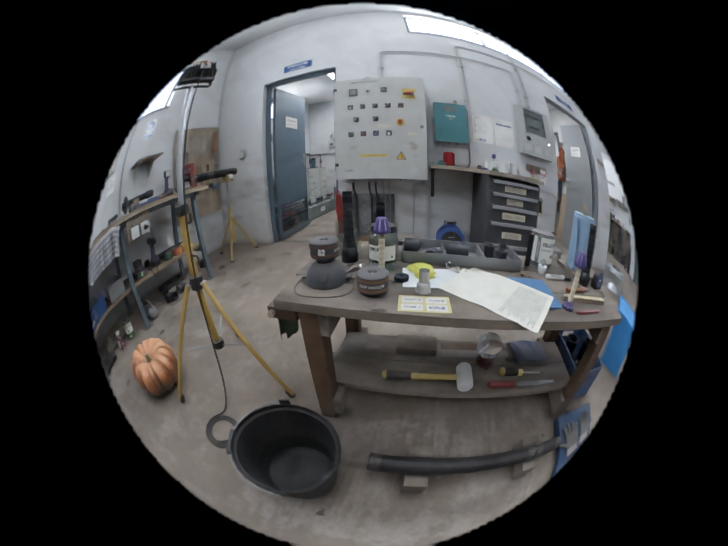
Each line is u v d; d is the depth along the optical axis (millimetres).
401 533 332
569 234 2564
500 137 1792
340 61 1756
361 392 946
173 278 1975
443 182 2151
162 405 699
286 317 694
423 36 1380
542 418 653
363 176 2054
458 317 514
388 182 2153
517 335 1185
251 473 423
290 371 1051
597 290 556
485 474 513
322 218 4072
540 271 693
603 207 1586
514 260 705
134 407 551
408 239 924
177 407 730
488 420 740
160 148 1485
